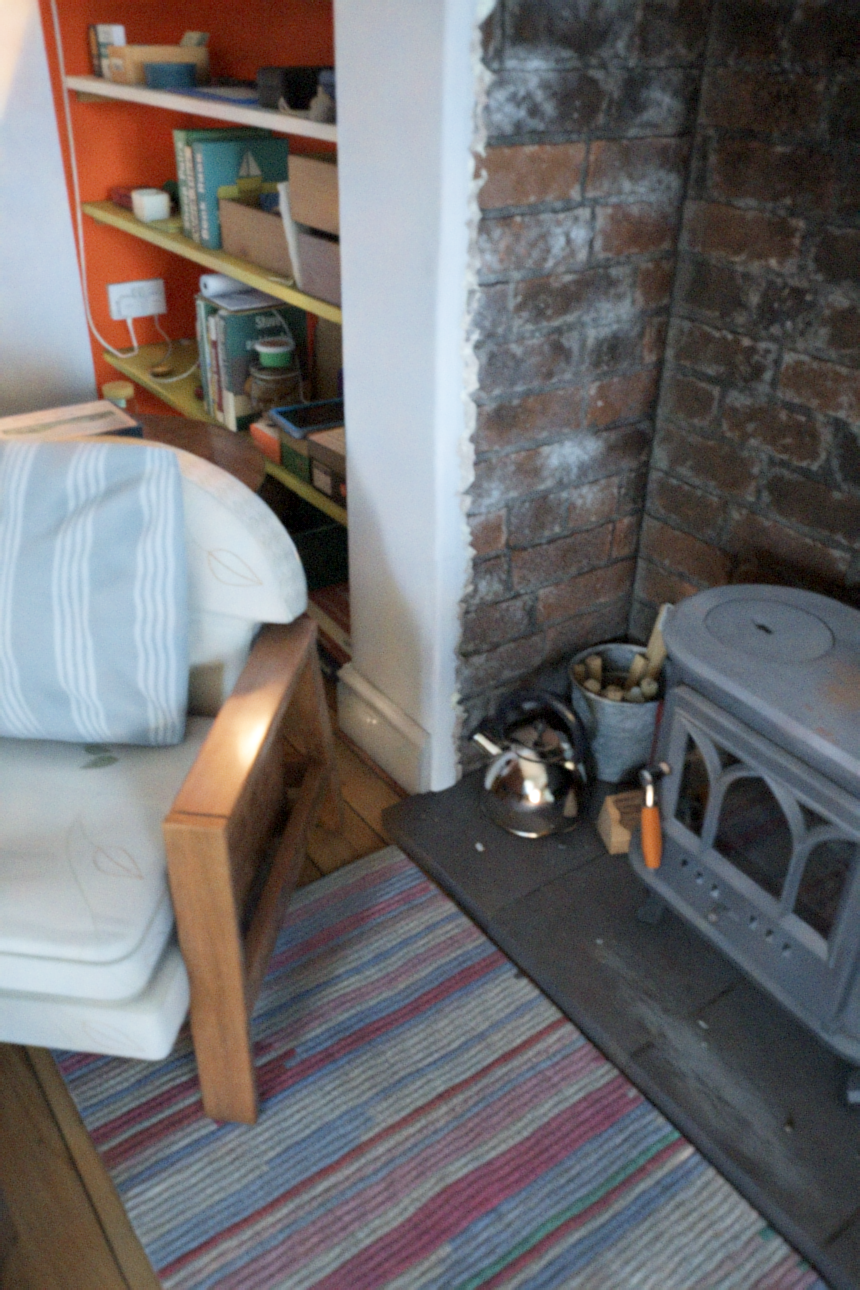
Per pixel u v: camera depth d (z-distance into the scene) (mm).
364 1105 1377
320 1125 1352
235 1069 1295
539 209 1461
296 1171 1299
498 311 1492
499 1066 1432
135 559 1264
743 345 1593
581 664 1928
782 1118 1335
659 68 1471
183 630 1313
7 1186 1283
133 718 1317
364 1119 1360
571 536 1795
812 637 1358
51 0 2340
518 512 1695
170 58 2244
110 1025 1150
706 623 1386
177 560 1289
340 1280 1189
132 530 1271
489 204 1405
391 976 1561
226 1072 1300
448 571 1654
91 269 2668
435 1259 1210
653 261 1623
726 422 1667
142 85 2204
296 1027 1481
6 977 1110
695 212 1594
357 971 1568
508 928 1601
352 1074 1417
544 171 1434
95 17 2428
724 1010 1476
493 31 1303
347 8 1417
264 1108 1372
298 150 2276
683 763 1388
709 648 1331
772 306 1535
